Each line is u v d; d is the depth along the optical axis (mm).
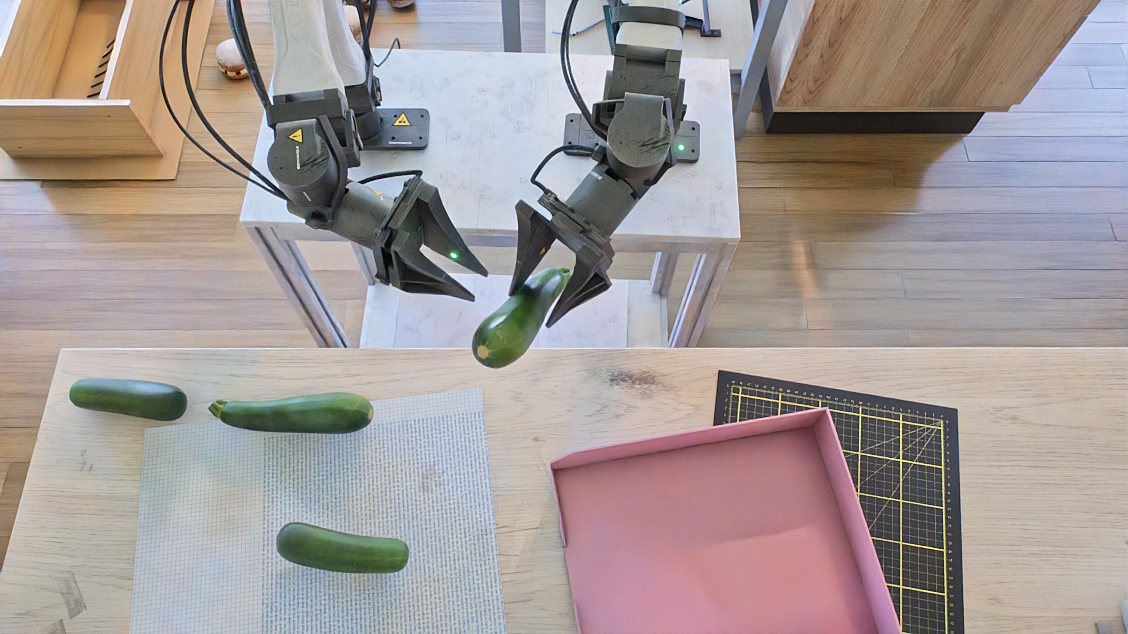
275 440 1044
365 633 948
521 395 1070
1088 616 957
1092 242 2201
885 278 2156
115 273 2161
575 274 819
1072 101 2398
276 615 957
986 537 994
